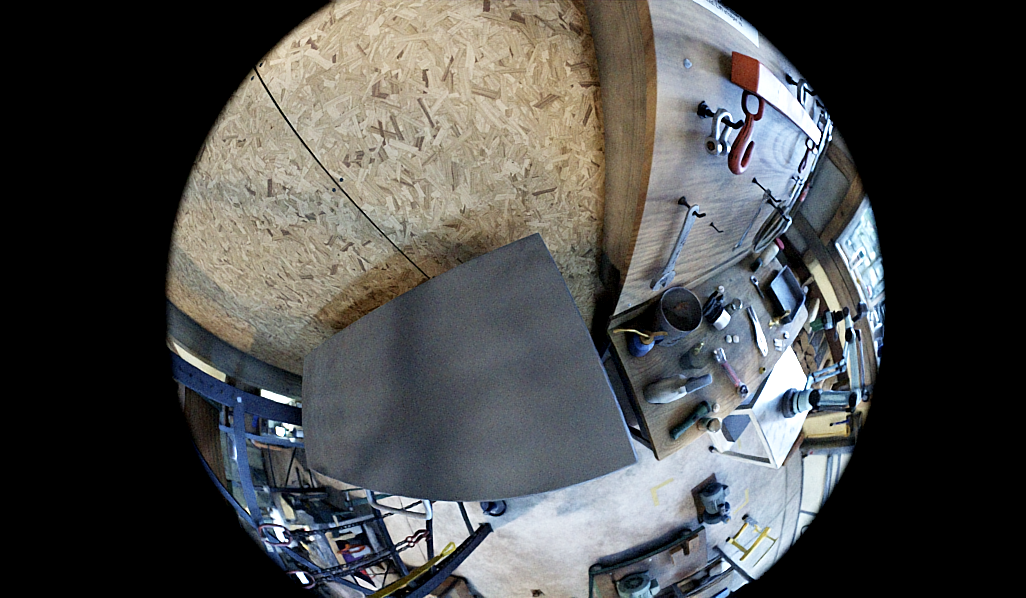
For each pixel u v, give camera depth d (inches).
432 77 5.31
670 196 9.20
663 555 16.56
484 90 6.88
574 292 28.71
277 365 19.26
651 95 4.30
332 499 45.36
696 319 20.70
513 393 7.46
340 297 15.45
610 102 7.74
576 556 28.64
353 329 11.62
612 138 10.07
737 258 23.43
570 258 21.94
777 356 16.31
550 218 16.51
